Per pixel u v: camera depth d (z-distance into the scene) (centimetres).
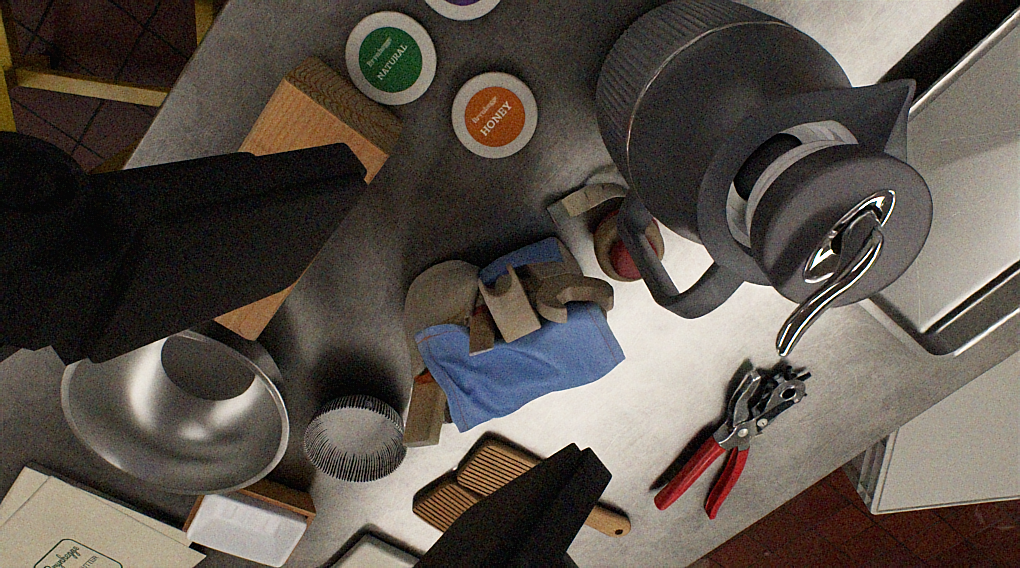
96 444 60.0
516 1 49.3
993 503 210.2
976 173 57.7
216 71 51.0
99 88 120.6
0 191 6.3
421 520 78.4
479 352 48.3
